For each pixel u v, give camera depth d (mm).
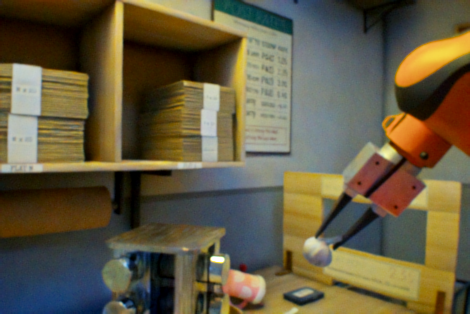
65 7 792
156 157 978
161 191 1144
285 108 1511
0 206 725
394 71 2021
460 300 1701
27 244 900
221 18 1286
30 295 901
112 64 769
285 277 1321
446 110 399
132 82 1060
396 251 1998
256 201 1417
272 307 1062
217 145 973
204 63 1130
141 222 1101
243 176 1372
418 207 1015
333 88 1745
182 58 1170
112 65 768
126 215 1070
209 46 1078
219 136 951
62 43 935
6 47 848
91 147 866
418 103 405
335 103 1757
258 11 1403
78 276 982
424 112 412
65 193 825
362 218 611
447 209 951
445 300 938
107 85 790
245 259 1381
